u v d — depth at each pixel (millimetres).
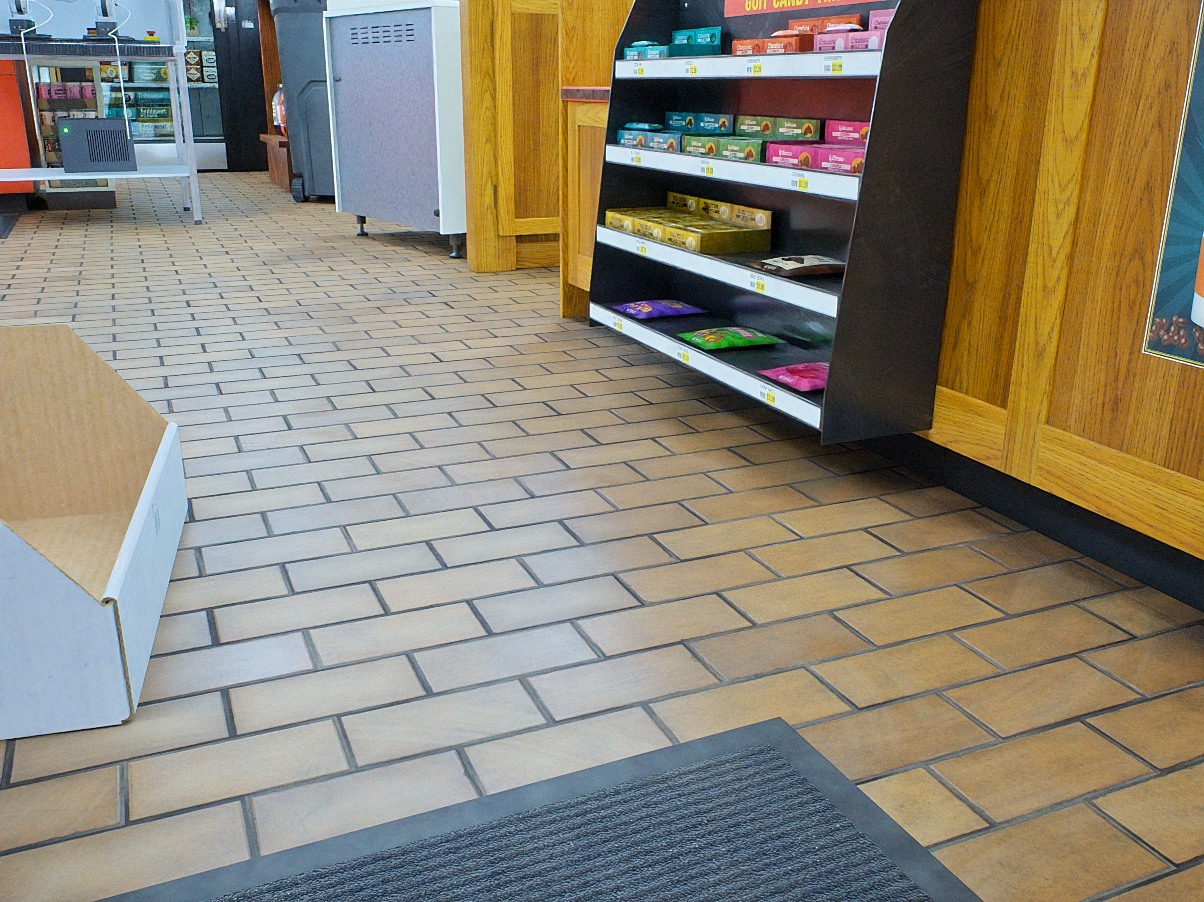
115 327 2877
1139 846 933
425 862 896
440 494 1723
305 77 5672
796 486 1769
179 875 891
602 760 1047
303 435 2006
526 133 3630
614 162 2221
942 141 1519
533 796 987
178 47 4718
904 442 1849
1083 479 1409
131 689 1097
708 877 882
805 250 1917
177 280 3566
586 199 2825
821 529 1597
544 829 937
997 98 1473
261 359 2555
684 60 1940
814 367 1732
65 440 1573
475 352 2637
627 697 1155
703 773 1015
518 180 3668
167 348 2654
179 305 3166
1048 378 1442
